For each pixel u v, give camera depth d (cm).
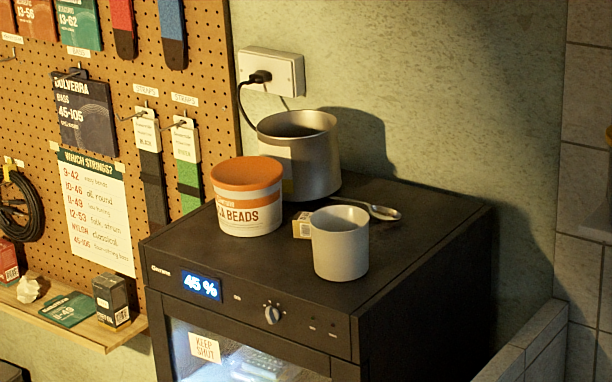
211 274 151.0
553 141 156.7
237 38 187.1
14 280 247.8
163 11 190.1
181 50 191.1
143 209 218.4
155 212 213.6
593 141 151.9
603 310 161.9
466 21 157.8
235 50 188.5
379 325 141.4
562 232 161.1
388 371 146.5
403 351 148.9
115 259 231.0
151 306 162.7
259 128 170.6
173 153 206.0
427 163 172.4
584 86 149.4
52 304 237.4
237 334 152.7
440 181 172.2
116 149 214.8
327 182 166.9
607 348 164.1
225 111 192.8
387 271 146.7
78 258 239.6
